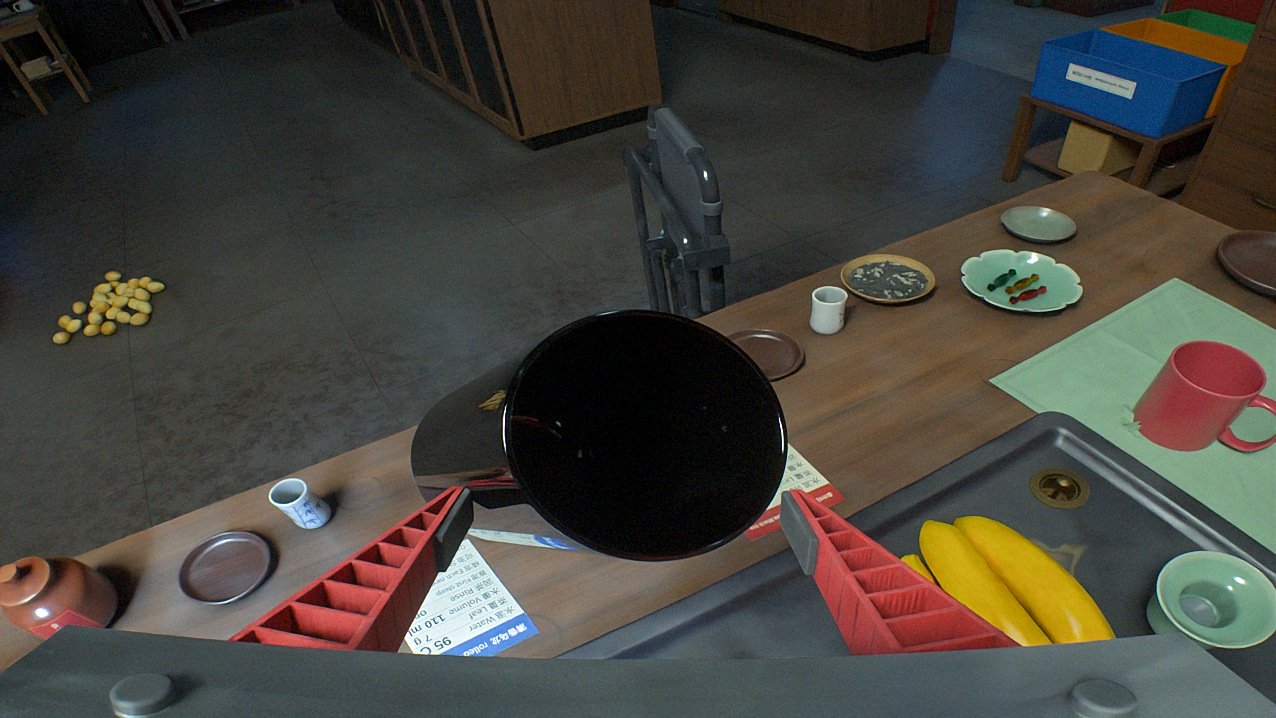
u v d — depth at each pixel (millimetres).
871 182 2308
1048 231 876
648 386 230
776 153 2520
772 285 1931
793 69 3162
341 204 2547
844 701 66
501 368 181
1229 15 2007
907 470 626
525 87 2482
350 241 2332
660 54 3475
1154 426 603
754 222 2179
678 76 3205
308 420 1696
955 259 857
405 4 2978
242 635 107
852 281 818
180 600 582
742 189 2340
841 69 3122
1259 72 1519
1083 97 1847
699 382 211
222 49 4725
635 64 2615
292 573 598
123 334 2061
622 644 478
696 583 562
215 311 2100
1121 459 551
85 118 3915
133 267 2376
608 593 562
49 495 1568
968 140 2492
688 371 211
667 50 3515
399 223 2388
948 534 458
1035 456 577
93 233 2636
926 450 641
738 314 814
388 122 3126
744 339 776
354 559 139
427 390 1740
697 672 71
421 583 144
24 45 4478
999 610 395
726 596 500
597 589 566
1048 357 714
